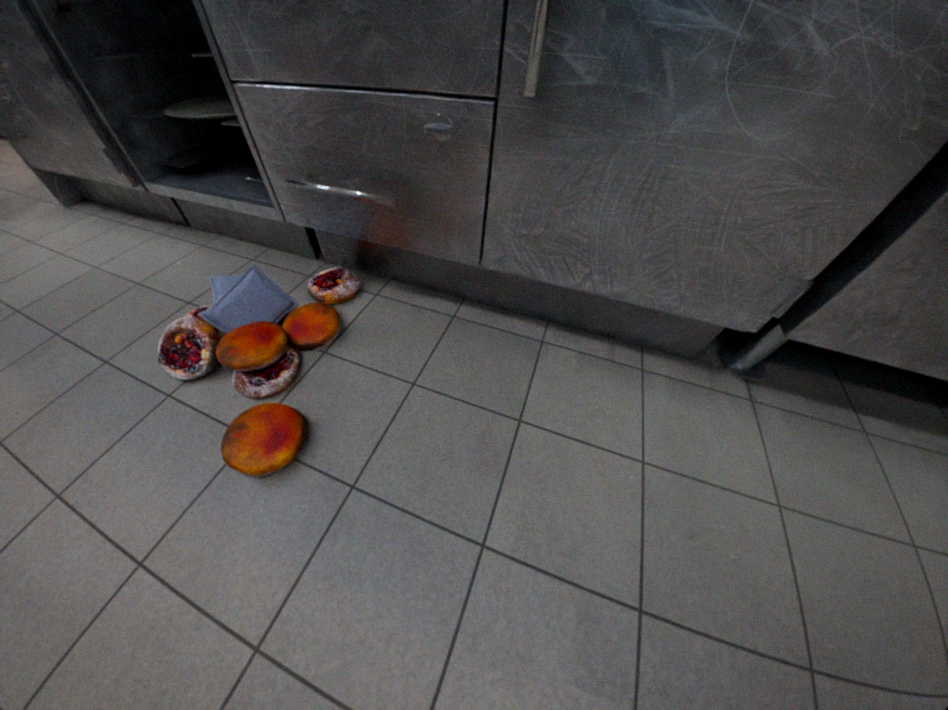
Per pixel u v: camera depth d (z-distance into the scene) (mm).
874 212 293
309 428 484
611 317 592
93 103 627
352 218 567
